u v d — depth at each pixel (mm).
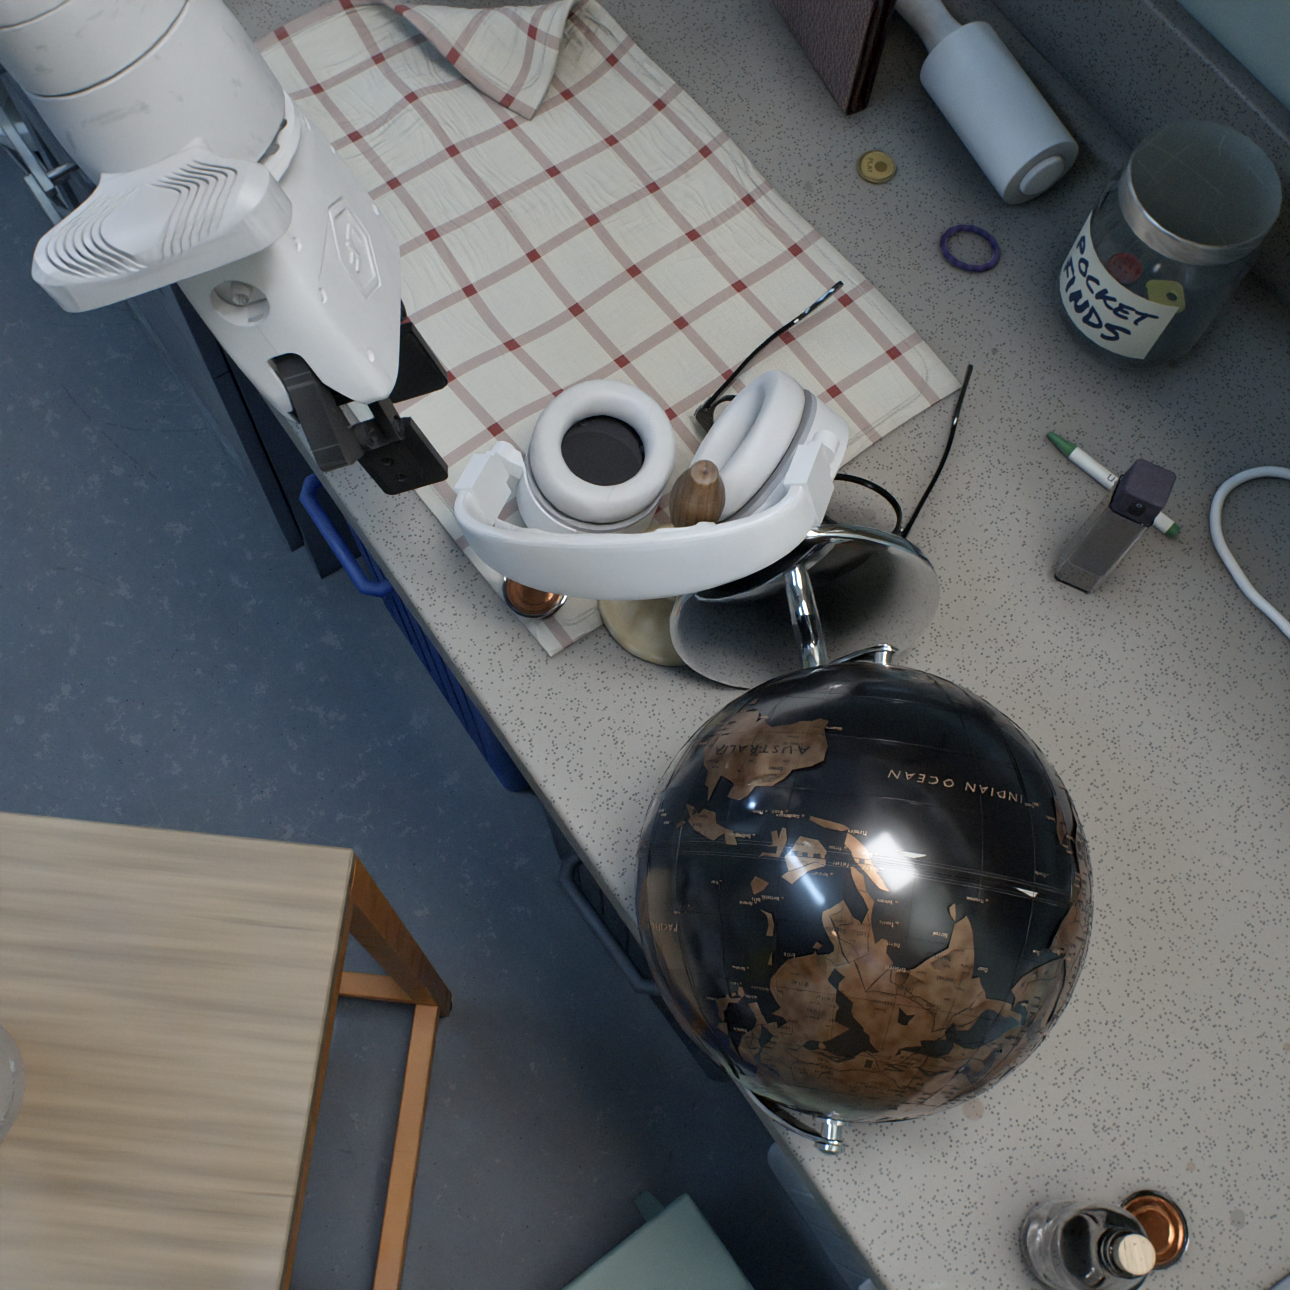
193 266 467
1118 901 735
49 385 1833
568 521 730
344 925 872
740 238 864
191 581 1748
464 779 1677
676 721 758
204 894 863
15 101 1475
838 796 548
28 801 1645
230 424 1396
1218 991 721
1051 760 760
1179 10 826
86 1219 798
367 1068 1560
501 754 1484
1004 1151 690
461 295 842
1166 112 861
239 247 463
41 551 1753
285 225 465
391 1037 1572
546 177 874
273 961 851
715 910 558
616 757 750
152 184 472
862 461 817
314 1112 847
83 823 874
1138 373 845
